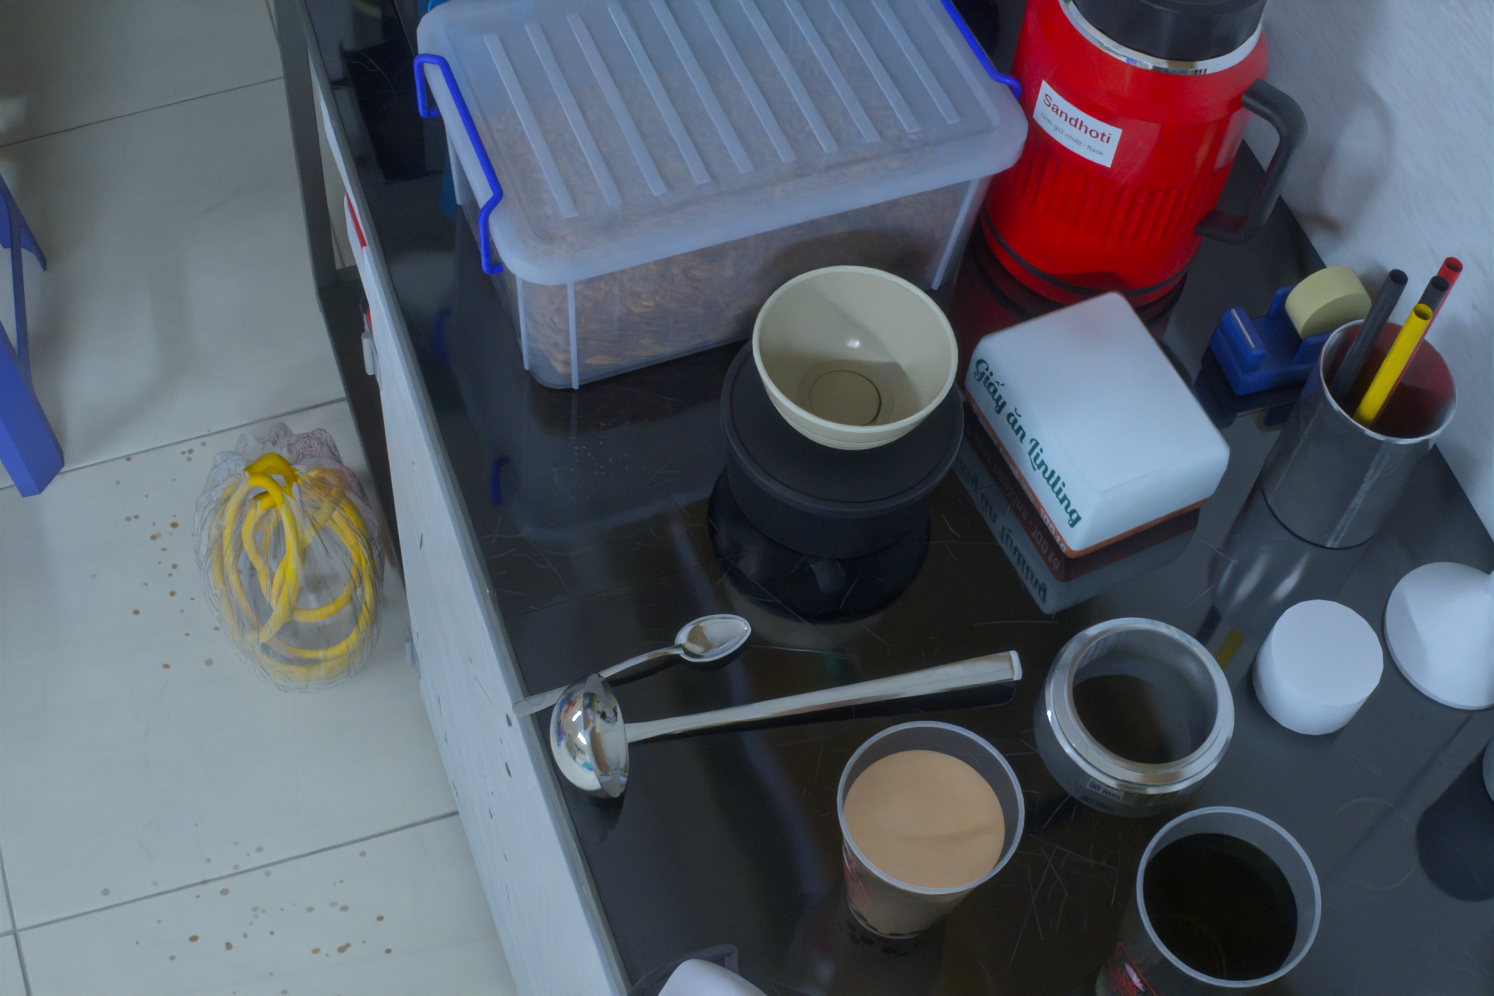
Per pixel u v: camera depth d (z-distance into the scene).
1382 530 1.228
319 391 2.130
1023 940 1.063
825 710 1.132
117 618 1.961
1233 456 1.251
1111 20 1.118
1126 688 1.153
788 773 1.109
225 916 1.799
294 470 1.948
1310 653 1.129
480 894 1.834
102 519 2.023
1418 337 1.063
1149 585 1.193
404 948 1.799
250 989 1.763
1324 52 1.275
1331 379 1.207
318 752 1.900
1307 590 1.199
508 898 1.555
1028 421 1.178
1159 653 1.160
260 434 2.095
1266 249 1.350
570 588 1.163
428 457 1.251
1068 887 1.082
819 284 1.147
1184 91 1.135
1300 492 1.192
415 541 1.509
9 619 1.949
